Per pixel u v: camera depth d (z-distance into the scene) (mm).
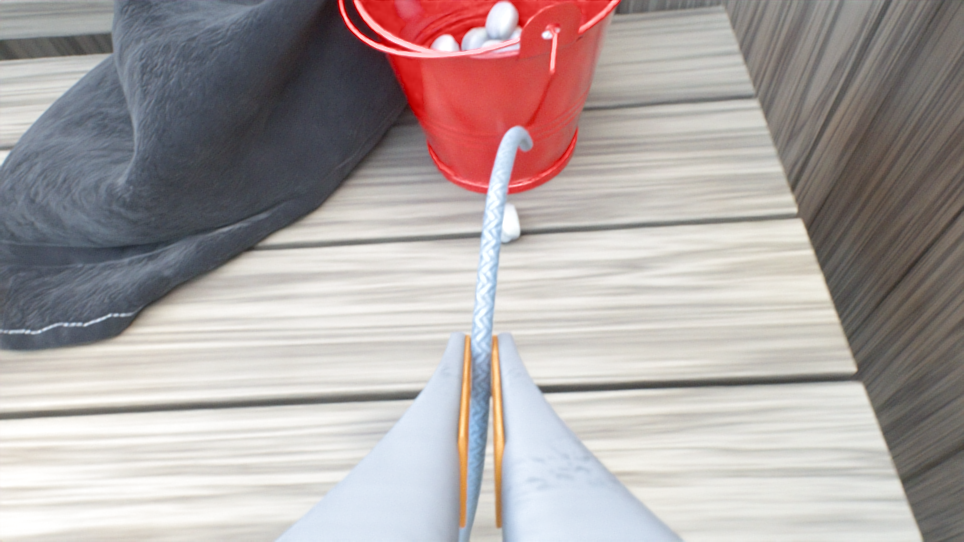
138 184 283
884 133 597
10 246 323
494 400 117
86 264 331
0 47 537
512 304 307
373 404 285
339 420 282
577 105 309
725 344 287
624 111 372
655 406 274
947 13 507
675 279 308
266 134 317
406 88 298
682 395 276
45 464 283
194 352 307
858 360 666
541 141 312
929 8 518
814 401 270
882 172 604
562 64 265
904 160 569
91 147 320
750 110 364
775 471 256
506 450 99
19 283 320
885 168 598
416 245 331
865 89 587
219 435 283
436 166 357
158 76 277
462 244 329
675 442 265
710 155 348
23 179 312
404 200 349
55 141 324
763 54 553
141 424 289
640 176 344
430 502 83
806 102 599
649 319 297
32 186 309
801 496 250
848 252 672
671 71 387
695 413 271
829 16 523
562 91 284
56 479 279
